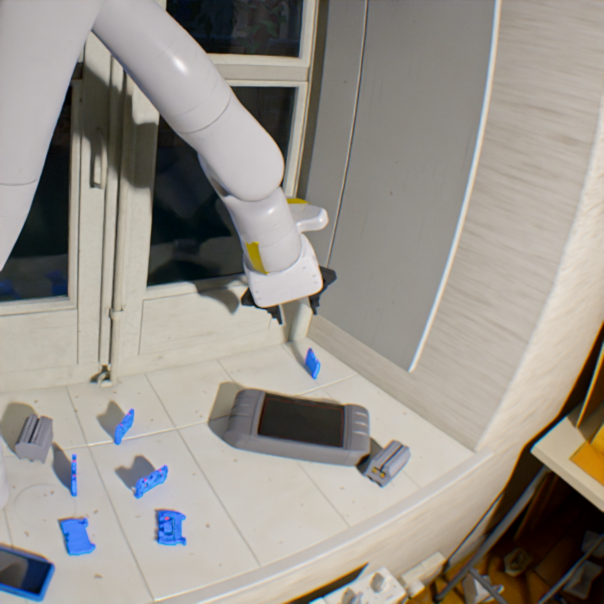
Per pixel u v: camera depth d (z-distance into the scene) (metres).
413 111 0.642
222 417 0.777
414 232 0.648
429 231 0.626
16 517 0.561
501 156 0.621
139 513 0.582
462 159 0.576
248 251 0.635
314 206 0.661
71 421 0.759
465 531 0.846
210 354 0.925
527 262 0.579
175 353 0.898
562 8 0.509
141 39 0.456
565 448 0.675
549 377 0.653
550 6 0.525
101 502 0.600
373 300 0.714
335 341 0.926
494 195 0.633
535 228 0.570
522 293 0.583
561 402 0.768
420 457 0.636
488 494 0.781
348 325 0.758
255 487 0.624
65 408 0.788
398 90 0.661
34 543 0.521
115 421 0.765
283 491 0.611
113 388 0.845
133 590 0.458
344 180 0.764
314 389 0.835
